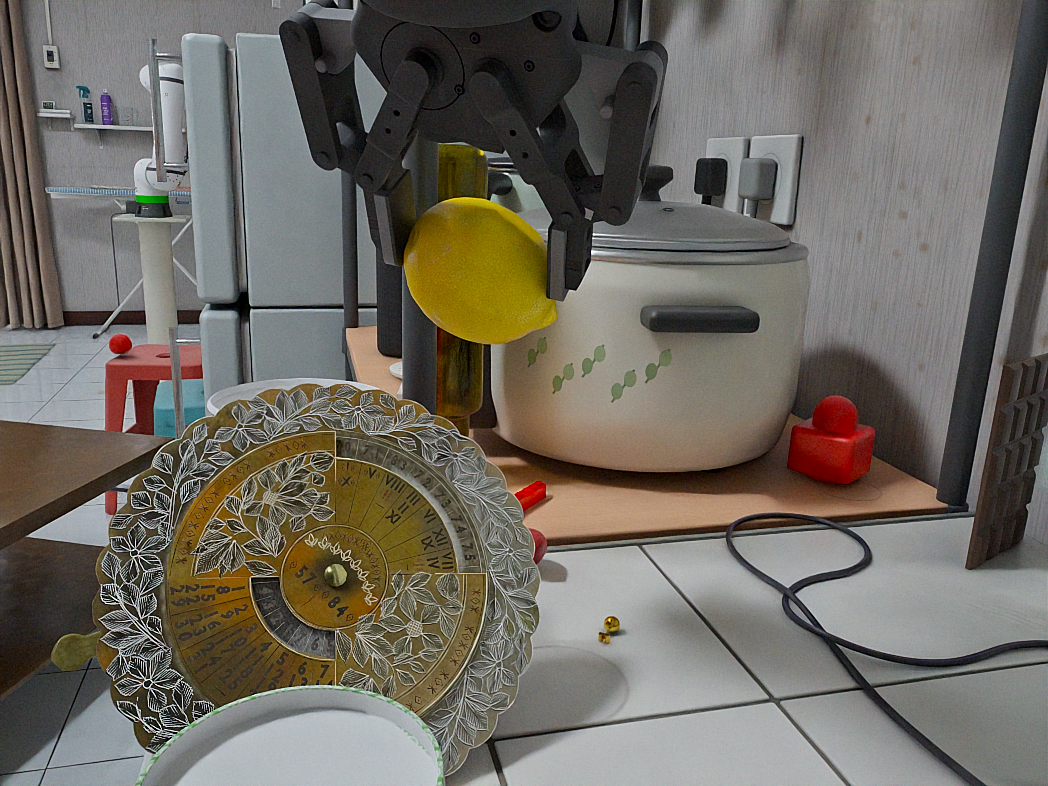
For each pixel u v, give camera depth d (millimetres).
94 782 1413
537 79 280
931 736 334
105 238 4998
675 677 367
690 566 470
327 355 1146
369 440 344
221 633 293
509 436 616
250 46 1025
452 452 353
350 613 309
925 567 479
